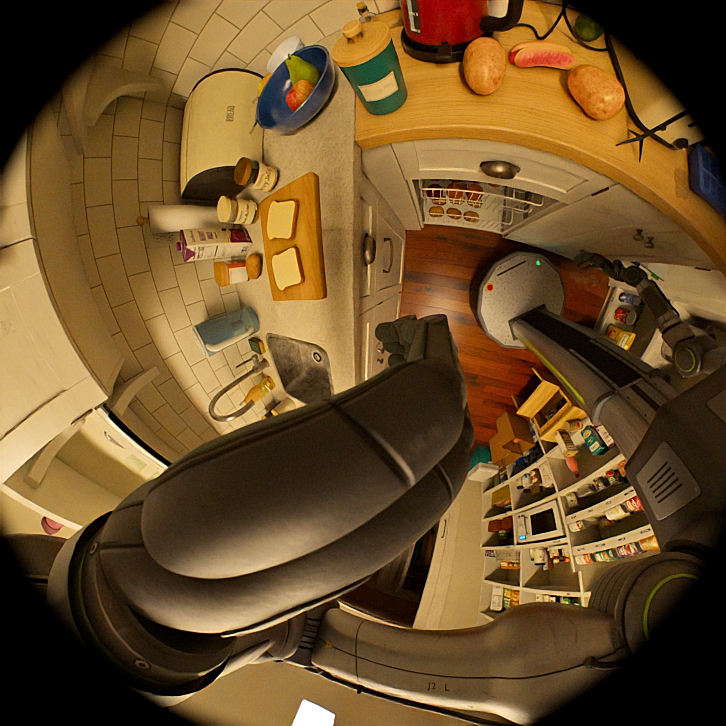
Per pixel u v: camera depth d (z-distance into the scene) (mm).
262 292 481
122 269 143
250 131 146
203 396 485
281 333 537
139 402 241
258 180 215
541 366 844
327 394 761
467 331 1044
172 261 278
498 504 1002
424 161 223
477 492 1322
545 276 477
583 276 441
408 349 114
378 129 139
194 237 235
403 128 127
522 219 363
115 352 155
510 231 489
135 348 227
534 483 703
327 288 369
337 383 529
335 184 230
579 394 220
